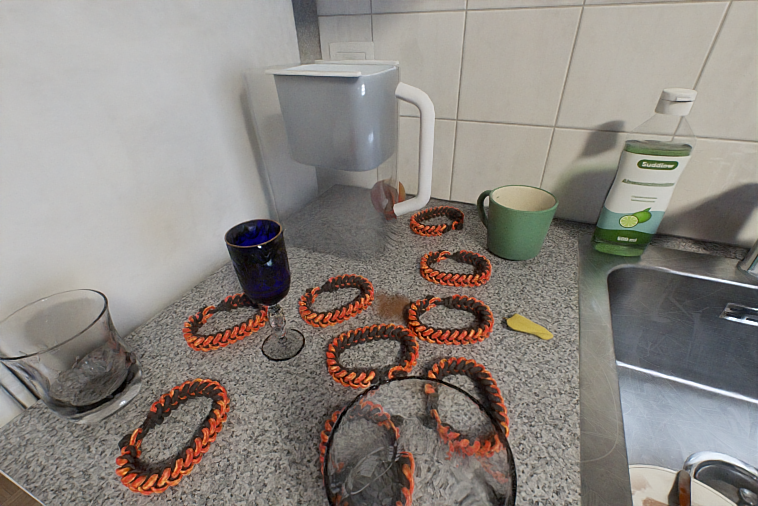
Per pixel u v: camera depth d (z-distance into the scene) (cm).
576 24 46.4
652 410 50.9
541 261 50.7
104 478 28.1
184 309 44.5
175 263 46.0
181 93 41.9
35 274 32.8
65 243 34.4
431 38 54.2
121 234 39.1
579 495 26.2
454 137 60.6
